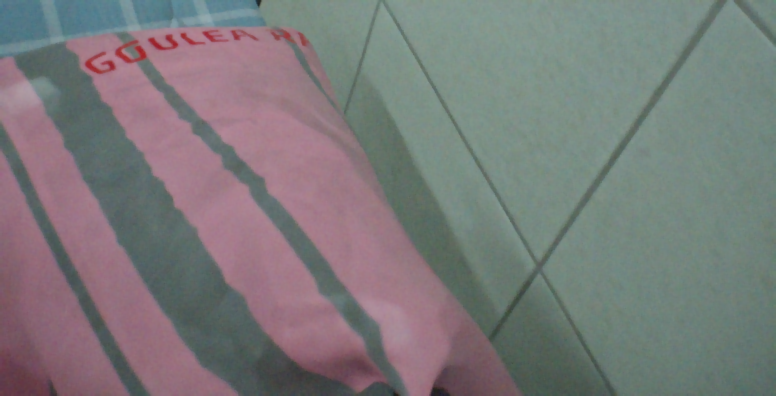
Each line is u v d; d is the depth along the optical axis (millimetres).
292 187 202
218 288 185
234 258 187
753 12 304
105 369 195
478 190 487
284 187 202
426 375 149
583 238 408
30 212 241
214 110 251
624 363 395
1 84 283
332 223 187
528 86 430
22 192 249
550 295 439
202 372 179
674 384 367
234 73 278
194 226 202
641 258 374
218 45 302
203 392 178
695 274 347
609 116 379
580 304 418
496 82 455
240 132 233
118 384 190
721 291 336
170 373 183
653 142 357
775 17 296
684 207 347
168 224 209
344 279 170
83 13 386
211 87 268
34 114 273
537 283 448
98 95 277
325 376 166
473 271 505
